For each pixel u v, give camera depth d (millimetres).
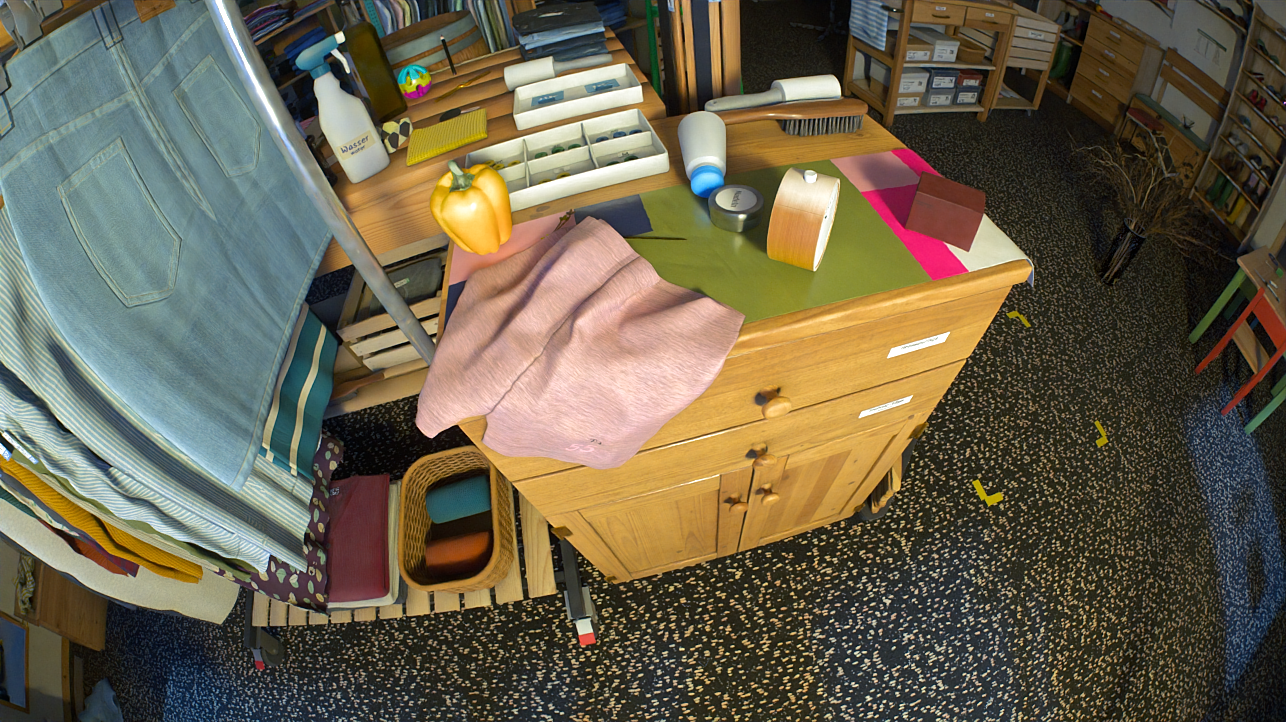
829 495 892
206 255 324
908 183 511
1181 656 658
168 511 376
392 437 1454
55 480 245
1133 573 872
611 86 759
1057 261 1615
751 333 398
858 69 2545
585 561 1162
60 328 150
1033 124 2401
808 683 922
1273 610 517
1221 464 943
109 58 154
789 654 969
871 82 2429
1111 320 1398
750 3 4486
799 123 596
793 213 374
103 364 192
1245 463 899
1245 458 909
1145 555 887
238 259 372
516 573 993
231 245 362
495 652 1032
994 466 1161
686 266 454
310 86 1867
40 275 127
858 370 497
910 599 997
